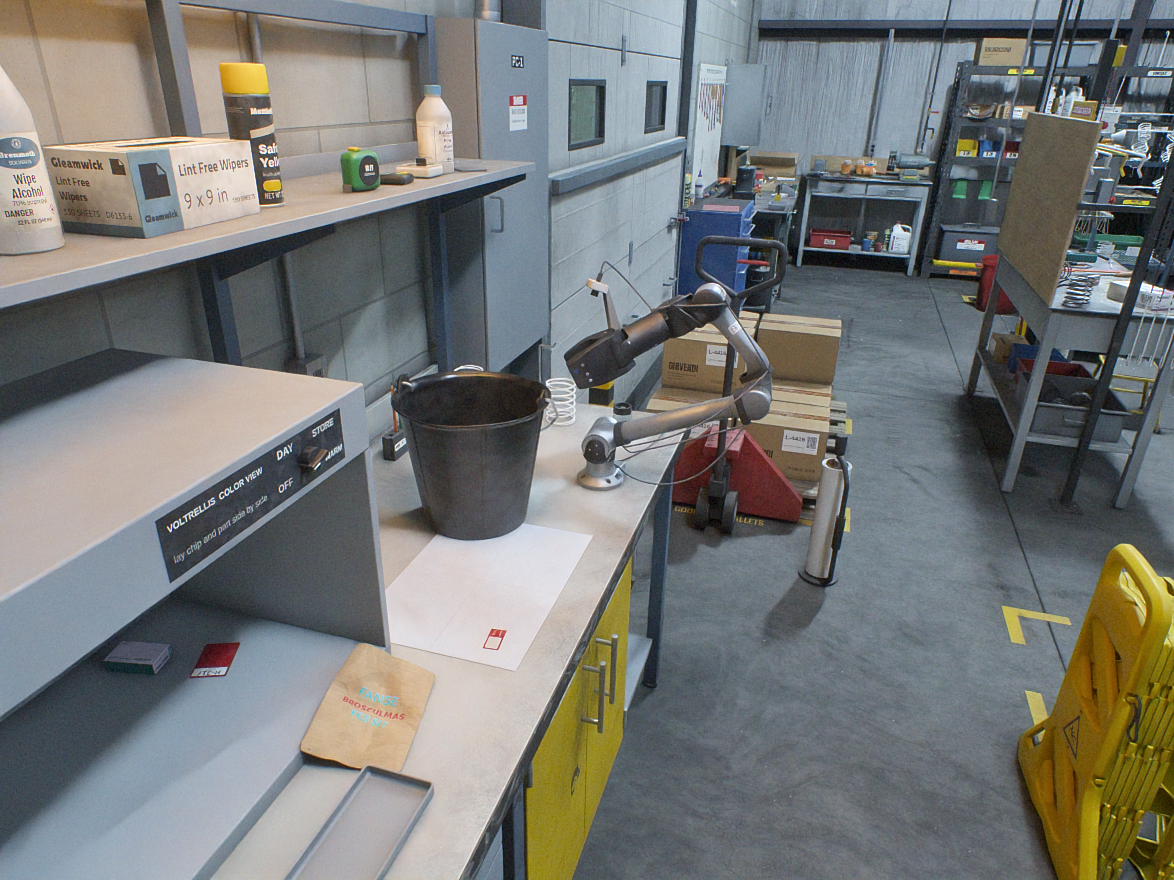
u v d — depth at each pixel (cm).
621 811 205.8
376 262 194.6
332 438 99.3
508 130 219.9
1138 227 754.3
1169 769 184.1
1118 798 180.7
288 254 159.0
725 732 231.5
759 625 277.5
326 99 167.4
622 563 152.1
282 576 121.9
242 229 104.5
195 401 97.2
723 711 239.2
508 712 113.7
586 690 154.2
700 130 574.2
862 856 195.6
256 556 121.8
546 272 265.9
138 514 72.3
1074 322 335.7
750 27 754.4
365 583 117.1
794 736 230.8
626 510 167.9
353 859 91.6
